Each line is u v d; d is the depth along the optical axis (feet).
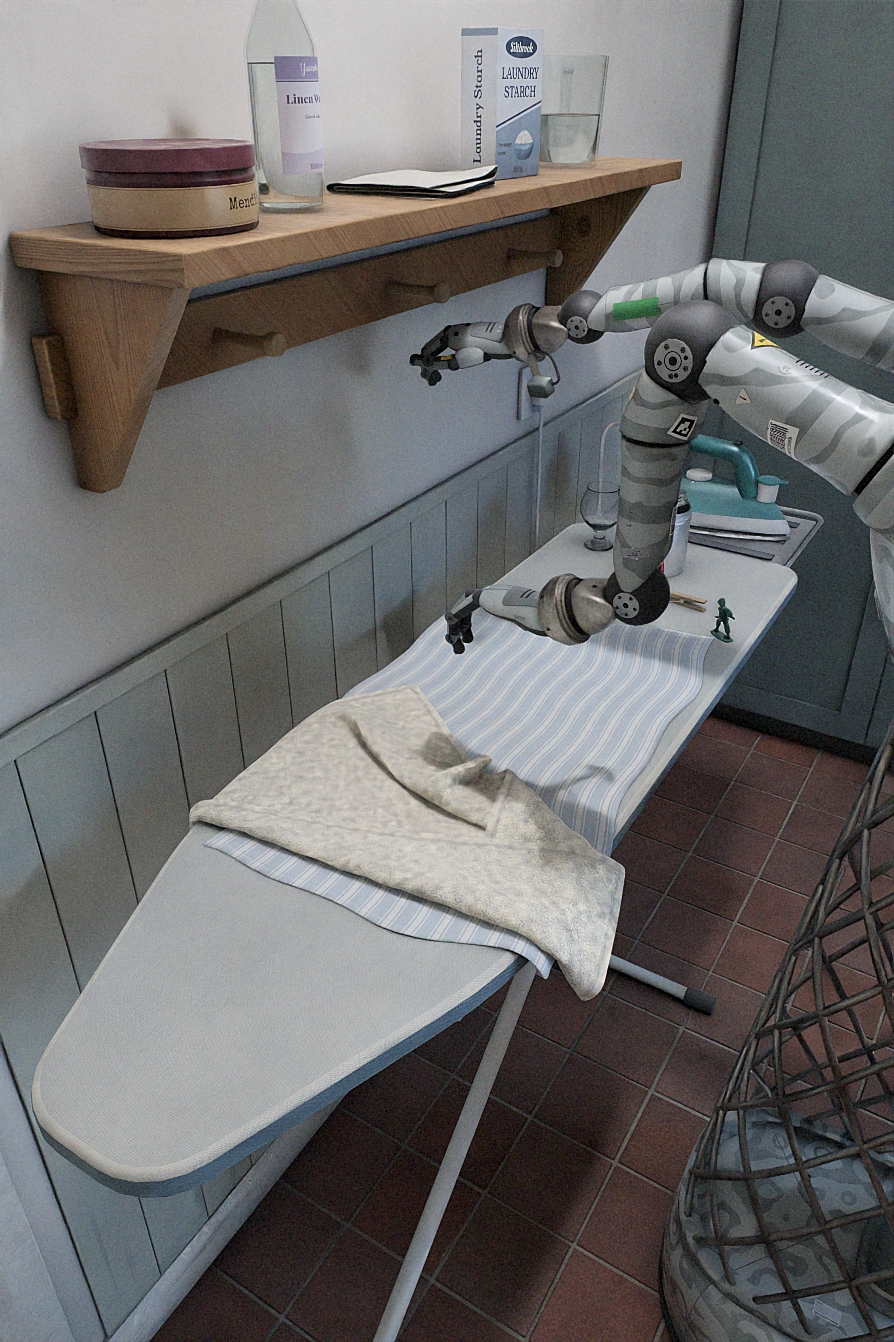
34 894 3.245
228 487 3.534
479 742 3.621
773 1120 4.775
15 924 3.210
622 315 3.397
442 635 4.304
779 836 7.562
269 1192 5.151
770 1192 4.539
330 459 4.000
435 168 4.071
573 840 3.049
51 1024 3.481
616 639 4.275
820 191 6.516
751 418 2.305
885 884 7.100
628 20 5.153
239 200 2.503
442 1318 4.630
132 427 2.767
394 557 4.586
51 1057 2.468
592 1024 6.058
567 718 3.750
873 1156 4.617
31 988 3.350
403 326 4.181
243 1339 4.553
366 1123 5.500
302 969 2.709
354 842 3.098
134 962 2.731
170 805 3.707
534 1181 5.202
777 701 8.328
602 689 3.931
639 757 3.538
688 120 6.190
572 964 2.783
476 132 3.704
